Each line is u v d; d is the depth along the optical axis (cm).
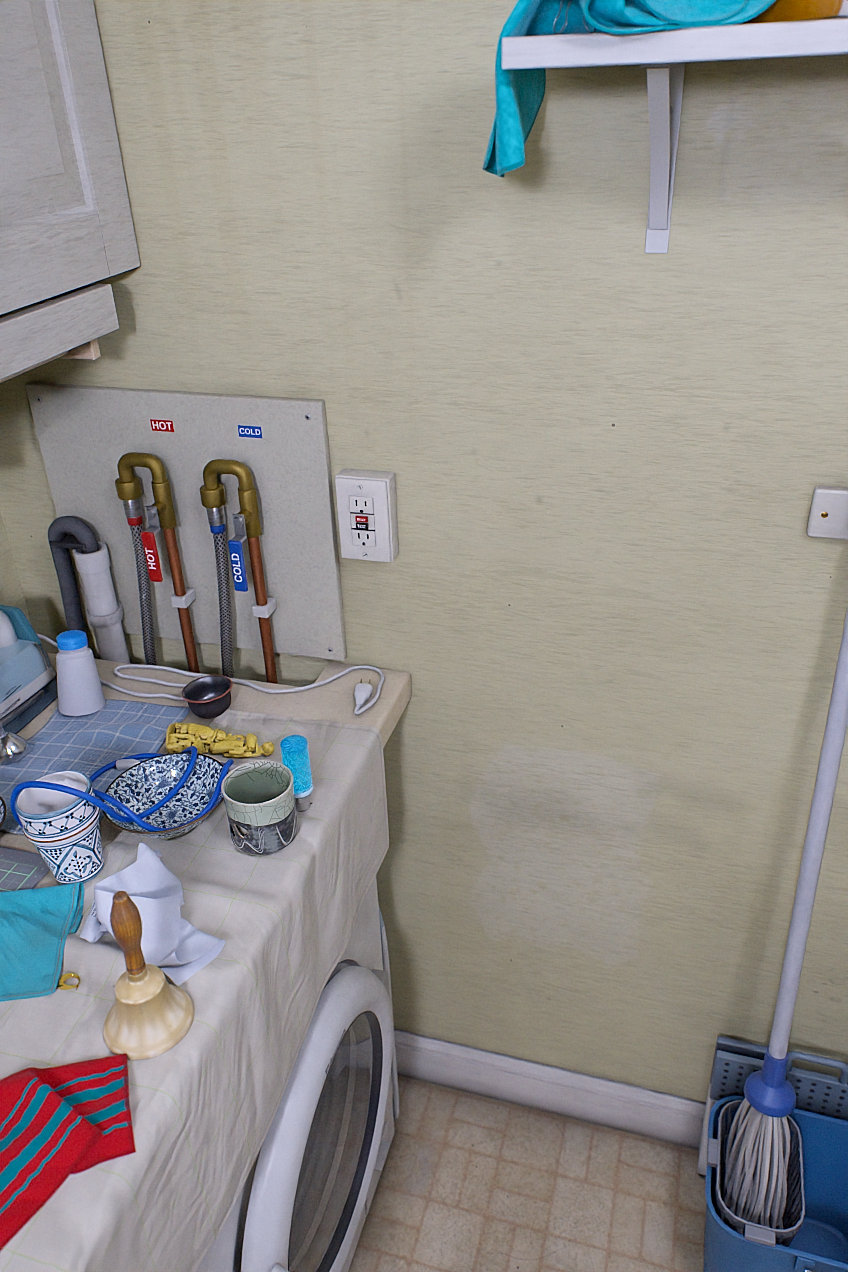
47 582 156.1
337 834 119.1
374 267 116.7
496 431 122.4
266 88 110.4
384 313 119.1
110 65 114.1
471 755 148.9
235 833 110.3
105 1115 83.8
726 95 98.5
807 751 132.2
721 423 114.1
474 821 155.3
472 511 128.7
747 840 142.1
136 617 152.4
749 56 76.9
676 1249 162.5
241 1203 113.9
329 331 122.2
